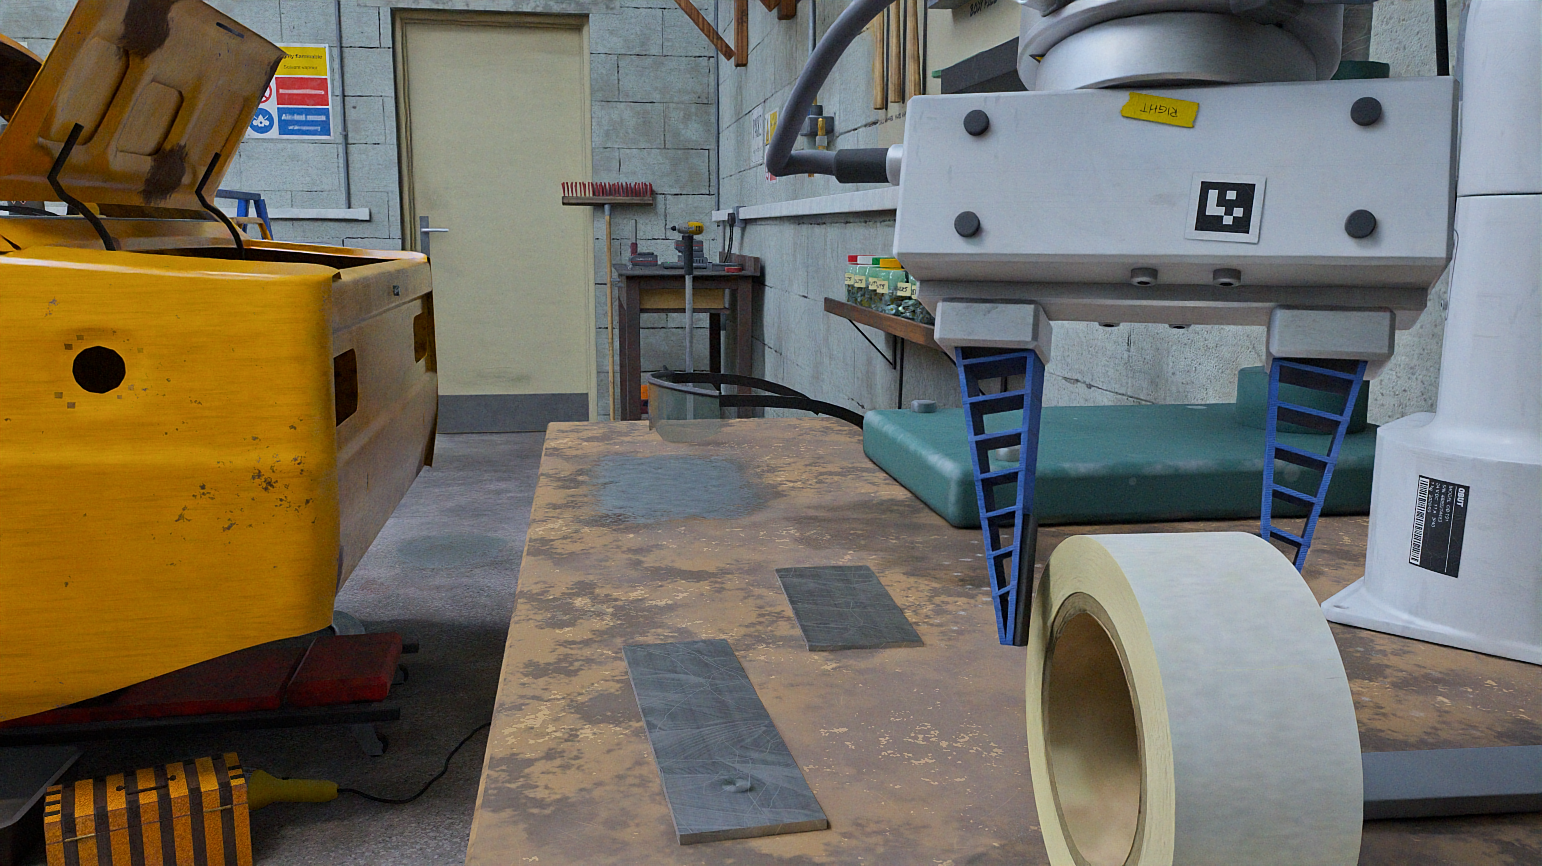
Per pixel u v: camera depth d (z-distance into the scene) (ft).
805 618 1.639
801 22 12.166
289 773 7.842
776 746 1.224
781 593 1.773
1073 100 0.929
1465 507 1.523
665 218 20.225
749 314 15.041
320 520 6.285
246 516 6.163
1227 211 0.878
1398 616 1.616
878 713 1.334
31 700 6.106
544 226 20.462
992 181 0.941
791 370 13.244
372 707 8.060
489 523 14.517
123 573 6.067
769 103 14.355
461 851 6.871
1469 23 1.580
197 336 6.033
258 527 6.187
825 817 1.077
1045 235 0.921
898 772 1.189
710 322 18.531
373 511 7.749
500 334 20.641
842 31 0.971
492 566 12.670
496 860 1.020
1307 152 0.867
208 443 6.082
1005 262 0.936
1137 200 0.902
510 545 13.514
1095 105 0.923
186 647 6.227
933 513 2.280
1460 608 1.540
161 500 6.048
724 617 1.662
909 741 1.262
